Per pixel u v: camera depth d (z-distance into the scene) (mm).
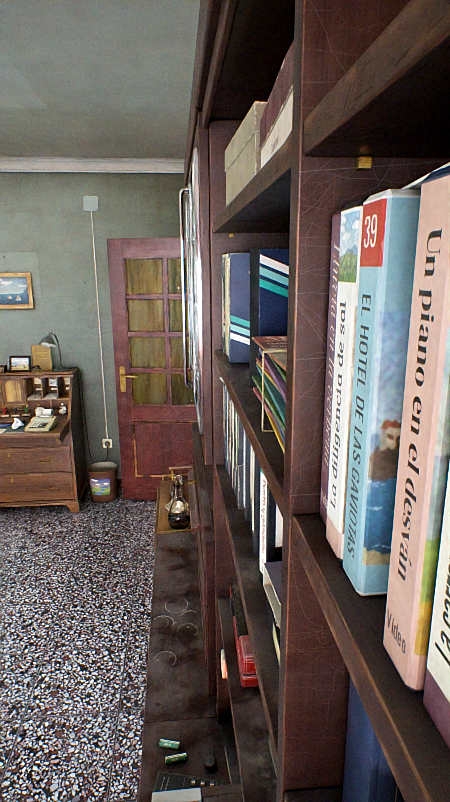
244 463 875
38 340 4167
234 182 874
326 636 398
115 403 4357
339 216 297
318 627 396
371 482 257
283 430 474
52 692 2352
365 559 268
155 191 3963
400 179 317
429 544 194
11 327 4122
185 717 1348
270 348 568
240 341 928
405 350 241
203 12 675
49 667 2499
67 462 3961
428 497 191
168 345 3922
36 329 4144
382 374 243
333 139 265
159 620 1718
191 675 1486
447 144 279
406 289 234
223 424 1123
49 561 3399
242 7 550
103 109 2630
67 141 3294
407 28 168
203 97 914
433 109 215
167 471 4197
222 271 1020
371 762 360
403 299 235
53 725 2182
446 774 180
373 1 291
